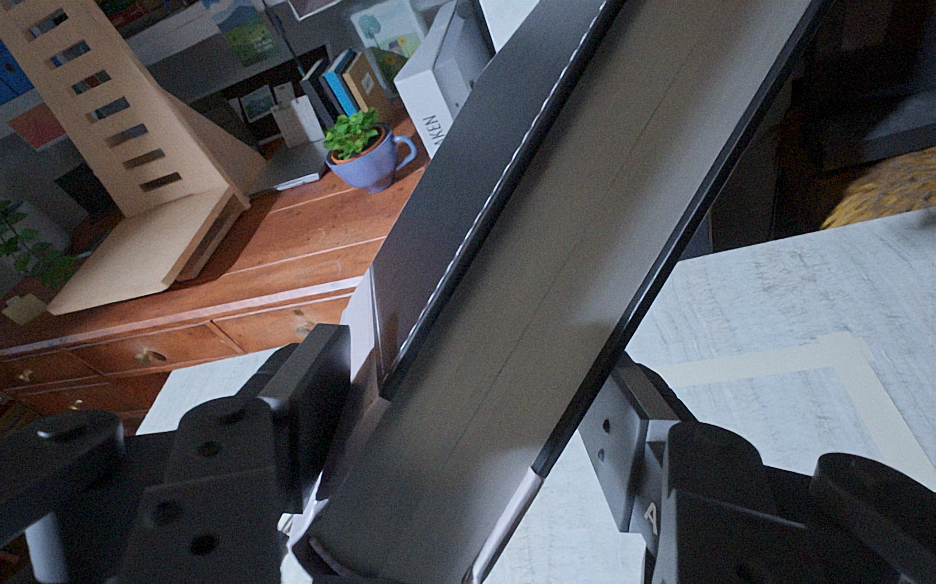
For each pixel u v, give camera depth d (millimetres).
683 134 92
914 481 65
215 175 1108
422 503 93
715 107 93
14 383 1345
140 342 1091
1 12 974
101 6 1186
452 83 830
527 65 130
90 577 64
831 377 418
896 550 56
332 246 917
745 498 59
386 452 91
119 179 1171
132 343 1099
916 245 470
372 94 1153
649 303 93
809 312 465
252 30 1152
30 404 1438
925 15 764
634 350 509
